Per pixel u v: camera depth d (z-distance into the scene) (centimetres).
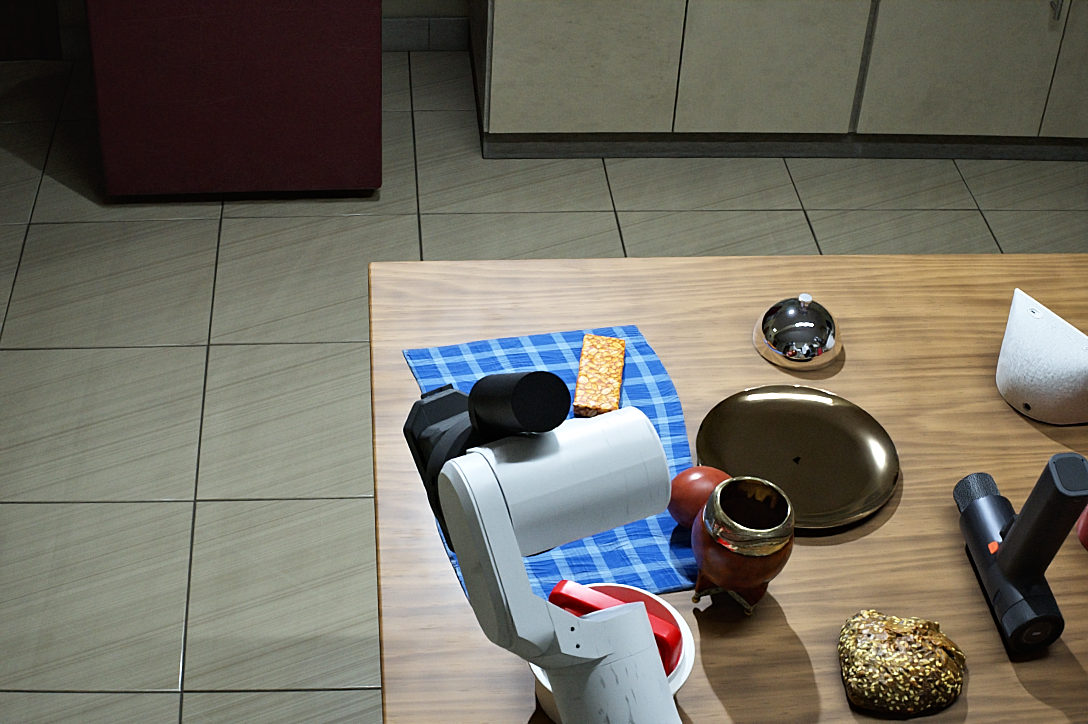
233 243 315.7
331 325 297.5
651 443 89.6
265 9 295.5
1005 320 172.1
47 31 363.9
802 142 347.3
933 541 145.7
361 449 272.4
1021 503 150.0
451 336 165.3
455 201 330.3
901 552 144.4
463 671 131.7
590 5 316.7
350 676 234.5
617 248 320.5
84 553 250.0
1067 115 343.9
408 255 315.3
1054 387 156.1
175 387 282.1
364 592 247.6
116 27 294.3
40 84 360.8
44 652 233.7
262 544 254.2
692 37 323.6
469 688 130.4
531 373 87.6
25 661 232.0
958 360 166.3
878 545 145.0
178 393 280.9
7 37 364.0
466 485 86.9
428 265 174.4
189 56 300.3
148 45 297.7
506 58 322.9
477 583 88.5
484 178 337.3
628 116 334.7
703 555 133.2
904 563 143.4
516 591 86.2
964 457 154.7
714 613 138.0
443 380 159.8
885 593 140.4
